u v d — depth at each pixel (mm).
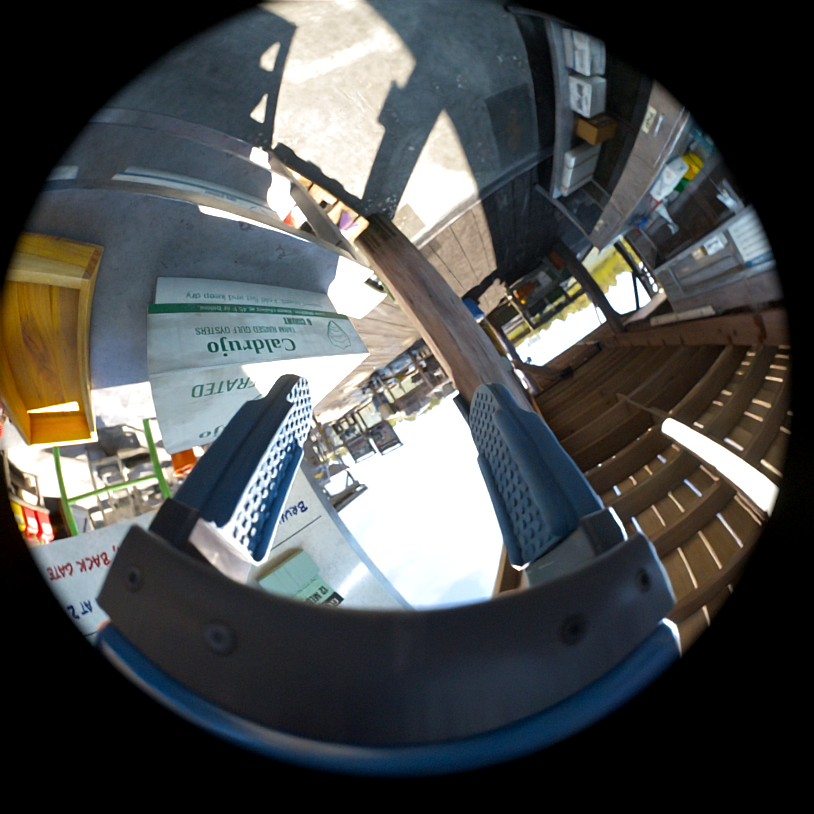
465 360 971
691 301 703
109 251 65
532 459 53
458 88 416
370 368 4136
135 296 122
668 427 663
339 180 806
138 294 124
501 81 342
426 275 1033
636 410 1300
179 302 144
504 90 403
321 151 612
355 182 859
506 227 1902
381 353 3699
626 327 2456
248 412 63
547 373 4774
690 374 807
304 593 270
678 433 556
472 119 624
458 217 1492
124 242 74
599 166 809
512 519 56
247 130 355
